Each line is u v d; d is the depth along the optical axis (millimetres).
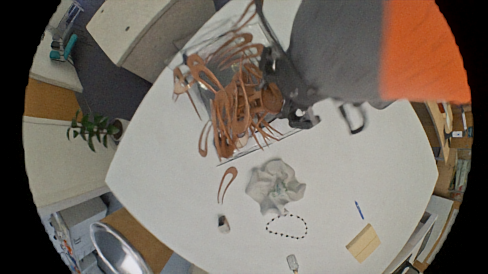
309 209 500
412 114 515
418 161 505
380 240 490
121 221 616
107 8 741
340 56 65
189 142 509
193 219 498
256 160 507
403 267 454
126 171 504
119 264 482
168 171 505
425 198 495
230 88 350
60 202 354
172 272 1347
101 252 482
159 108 513
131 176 503
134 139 509
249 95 328
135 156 506
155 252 634
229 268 489
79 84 1392
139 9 731
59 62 991
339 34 56
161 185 503
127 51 737
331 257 490
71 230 558
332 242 494
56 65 884
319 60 81
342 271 484
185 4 871
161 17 790
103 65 1448
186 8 912
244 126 295
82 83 1441
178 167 505
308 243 494
